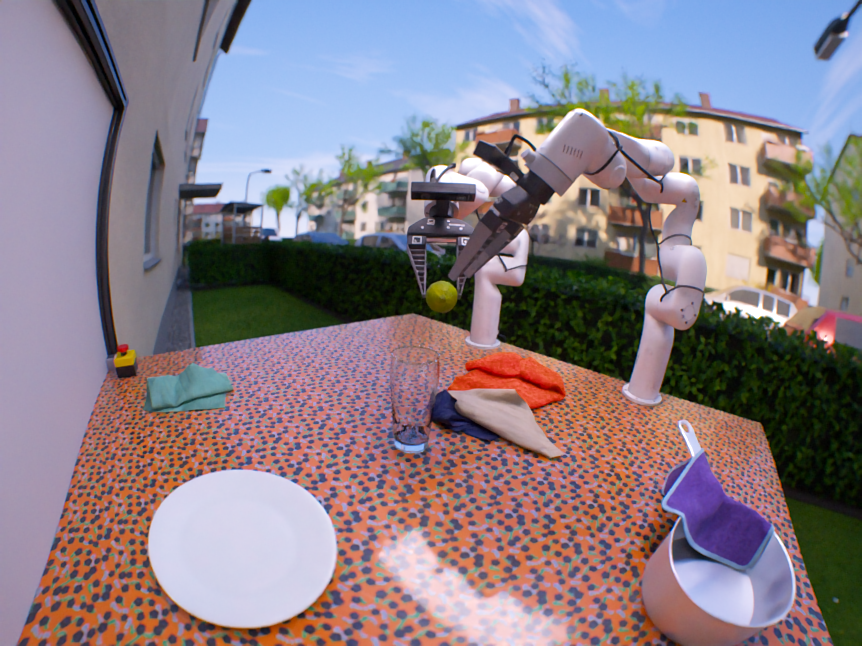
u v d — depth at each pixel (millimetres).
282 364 783
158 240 2469
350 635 168
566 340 2122
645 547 260
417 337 1122
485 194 696
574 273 2445
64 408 214
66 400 228
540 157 386
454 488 417
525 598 225
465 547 307
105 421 333
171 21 598
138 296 1371
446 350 1011
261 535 265
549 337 2228
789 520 162
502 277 991
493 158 405
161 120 1394
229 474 338
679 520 224
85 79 163
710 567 173
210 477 318
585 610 190
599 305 1917
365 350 953
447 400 656
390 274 3609
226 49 7783
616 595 199
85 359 354
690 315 542
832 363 613
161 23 496
